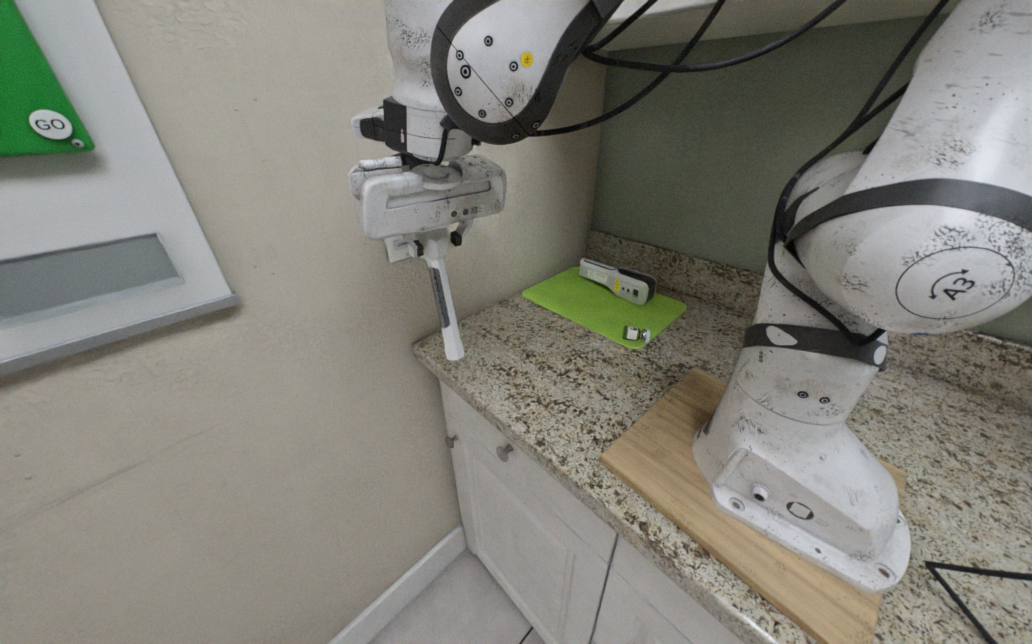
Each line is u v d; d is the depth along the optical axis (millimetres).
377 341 695
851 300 249
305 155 502
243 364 542
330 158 526
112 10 348
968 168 213
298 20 446
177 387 493
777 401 369
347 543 834
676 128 817
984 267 201
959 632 336
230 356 526
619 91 880
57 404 417
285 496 674
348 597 905
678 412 557
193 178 430
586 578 628
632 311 841
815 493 368
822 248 269
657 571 473
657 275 960
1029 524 419
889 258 223
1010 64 211
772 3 440
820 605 344
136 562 535
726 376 647
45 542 453
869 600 347
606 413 575
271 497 654
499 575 1009
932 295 216
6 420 394
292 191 507
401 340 735
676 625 485
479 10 229
